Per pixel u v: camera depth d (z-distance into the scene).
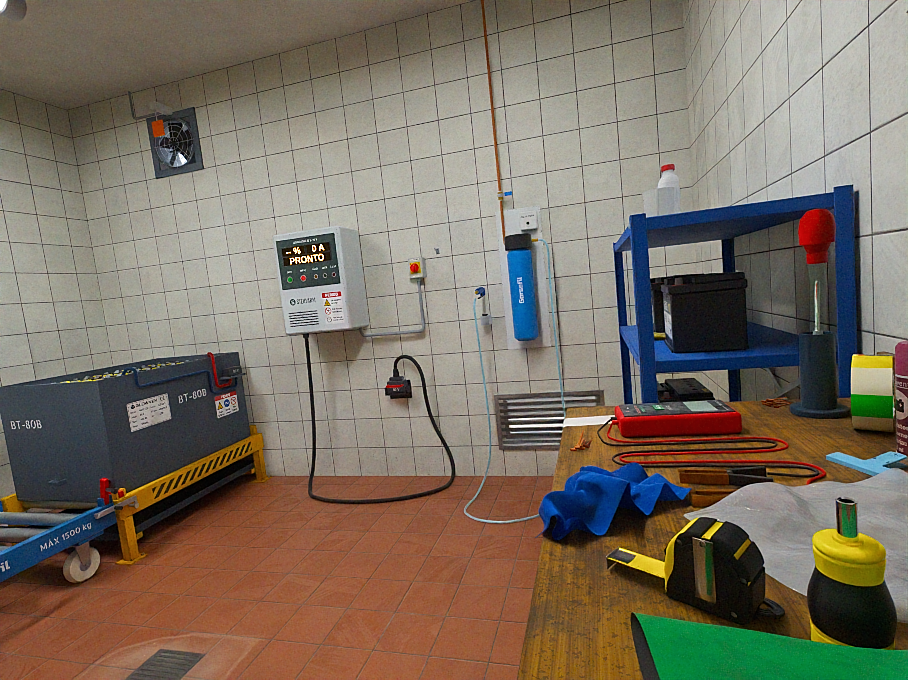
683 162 2.636
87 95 3.476
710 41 2.079
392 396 3.243
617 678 0.364
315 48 3.102
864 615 0.342
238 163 3.346
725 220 1.119
